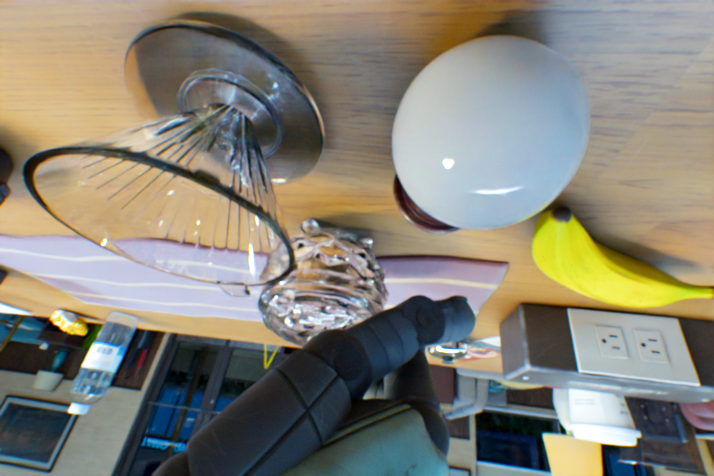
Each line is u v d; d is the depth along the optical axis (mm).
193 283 495
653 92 159
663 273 273
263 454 85
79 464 4181
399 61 163
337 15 148
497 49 115
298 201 278
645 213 234
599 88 161
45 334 4620
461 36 149
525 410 4102
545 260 241
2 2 163
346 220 293
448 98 116
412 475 94
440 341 147
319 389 102
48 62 190
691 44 140
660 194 216
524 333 378
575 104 113
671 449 546
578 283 250
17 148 266
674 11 131
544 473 3833
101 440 4300
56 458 4216
